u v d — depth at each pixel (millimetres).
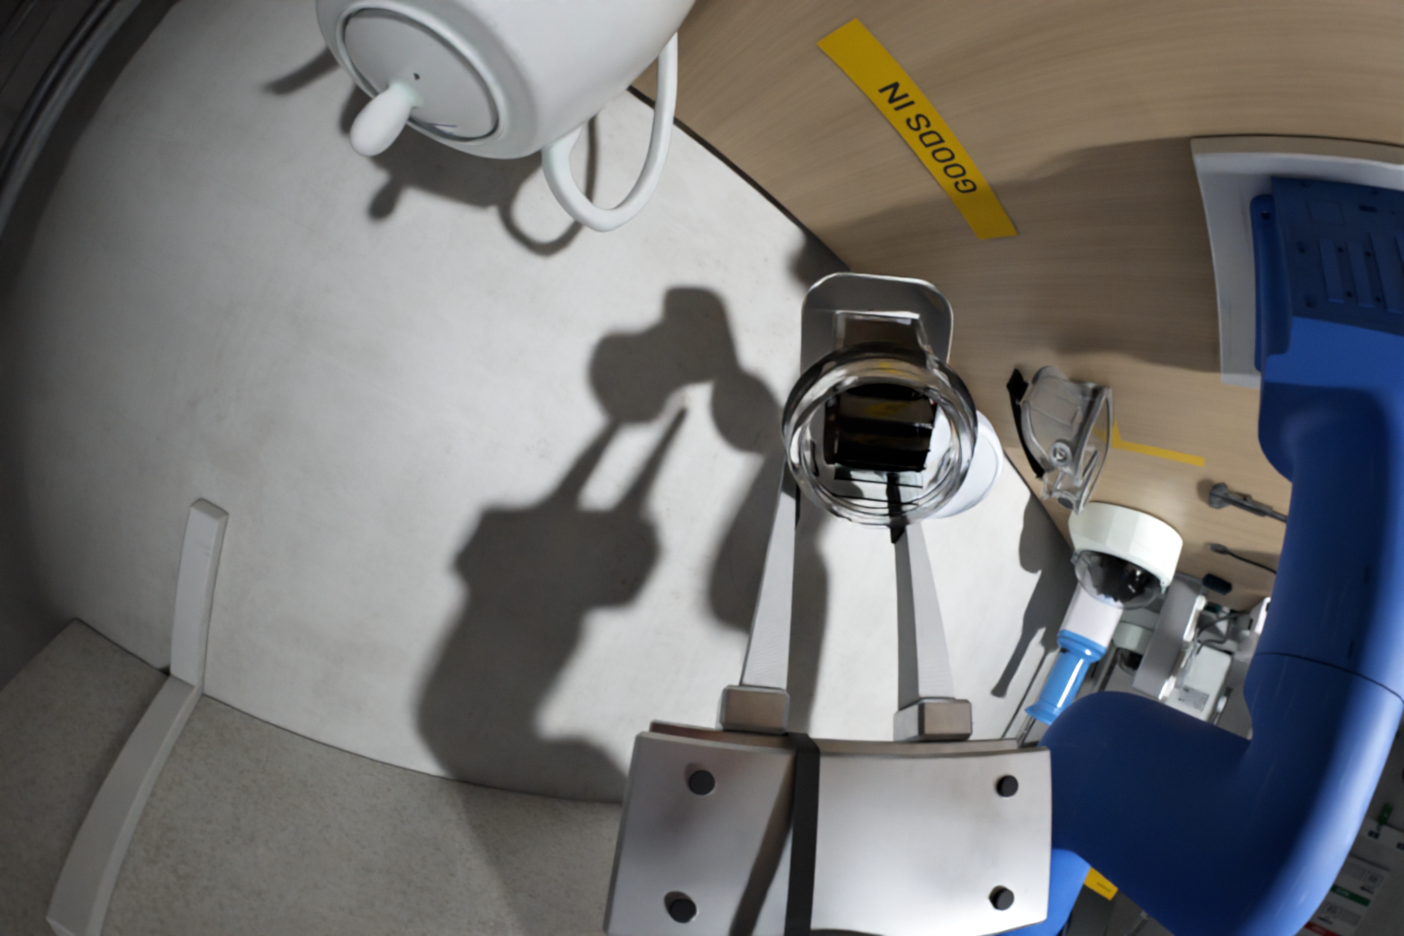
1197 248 149
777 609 139
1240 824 63
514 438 293
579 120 143
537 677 330
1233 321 153
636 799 94
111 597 153
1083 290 241
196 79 119
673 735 116
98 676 122
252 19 124
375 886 173
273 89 157
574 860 289
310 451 230
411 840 224
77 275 106
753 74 219
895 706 575
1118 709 149
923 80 172
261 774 185
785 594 142
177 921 60
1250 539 319
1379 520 50
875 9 144
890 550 493
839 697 507
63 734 70
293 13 141
